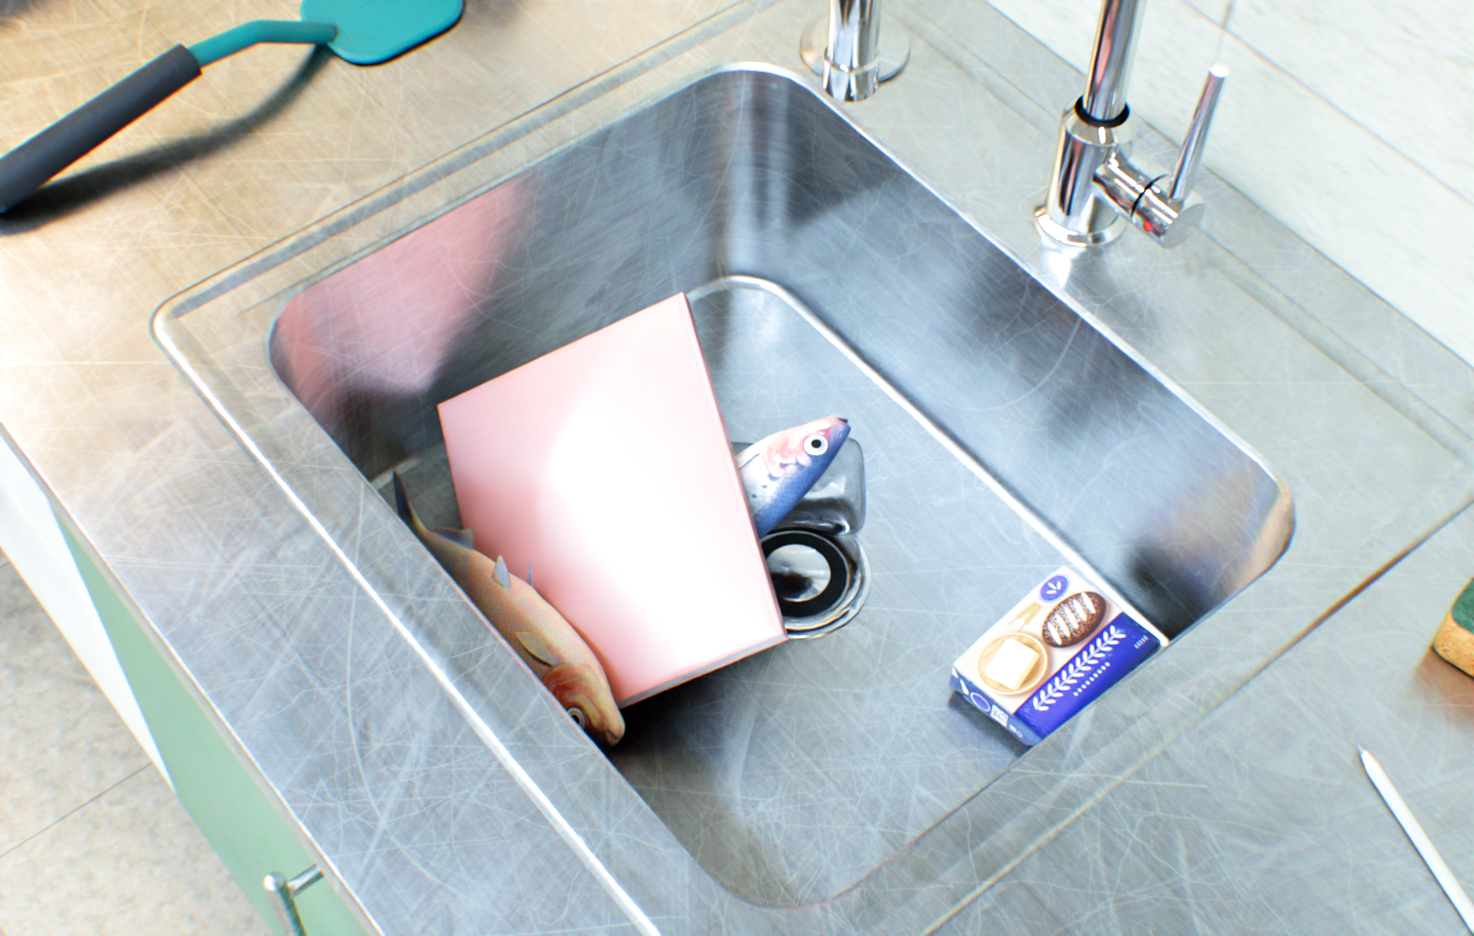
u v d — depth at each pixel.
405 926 0.868
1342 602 0.978
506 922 0.870
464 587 1.131
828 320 1.307
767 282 1.332
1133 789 0.915
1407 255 1.076
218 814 1.550
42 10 1.234
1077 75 1.213
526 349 1.250
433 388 1.215
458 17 1.234
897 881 0.882
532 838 0.895
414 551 0.987
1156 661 0.955
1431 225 1.051
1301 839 0.901
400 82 1.199
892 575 1.192
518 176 1.153
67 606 1.678
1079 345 1.107
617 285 1.272
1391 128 1.039
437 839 0.894
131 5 1.238
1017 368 1.164
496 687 0.940
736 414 1.266
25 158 1.115
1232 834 0.902
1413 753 0.929
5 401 1.044
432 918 0.871
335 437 1.178
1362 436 1.041
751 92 1.225
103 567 0.995
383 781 0.911
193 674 0.944
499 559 1.115
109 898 1.855
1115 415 1.110
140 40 1.218
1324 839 0.901
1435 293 1.074
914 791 1.104
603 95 1.191
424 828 0.897
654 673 1.091
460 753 0.921
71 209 1.130
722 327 1.310
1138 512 1.135
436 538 1.163
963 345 1.197
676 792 1.101
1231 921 0.876
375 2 1.236
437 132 1.173
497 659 0.949
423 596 0.970
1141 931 0.872
